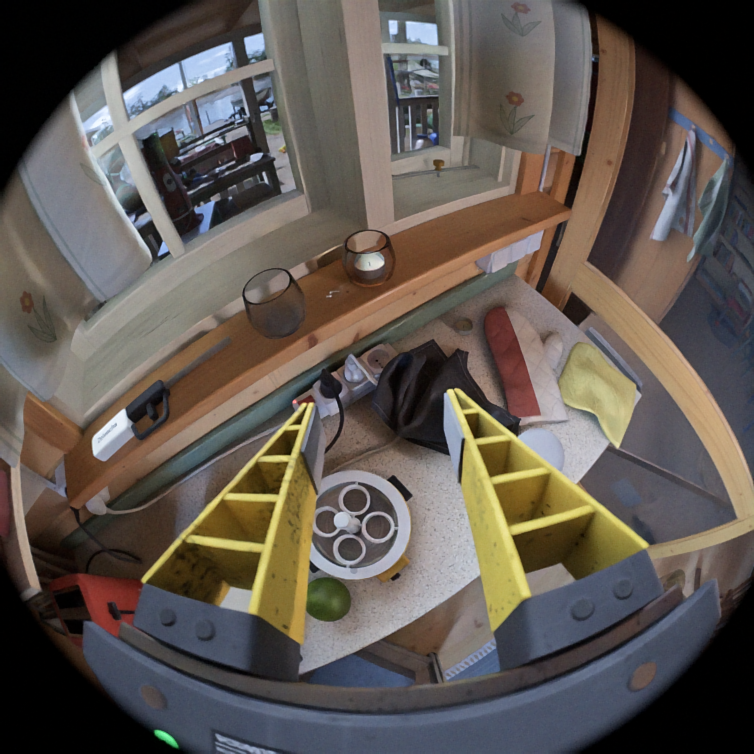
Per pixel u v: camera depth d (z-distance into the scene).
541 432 0.401
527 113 0.242
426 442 0.527
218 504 0.065
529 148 0.286
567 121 0.269
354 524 0.395
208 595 0.057
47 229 0.107
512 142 0.287
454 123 0.298
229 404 0.496
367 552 0.403
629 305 0.576
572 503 0.058
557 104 0.256
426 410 0.512
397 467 0.510
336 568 0.375
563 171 0.505
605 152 0.394
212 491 0.499
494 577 0.054
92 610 0.196
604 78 0.241
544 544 0.055
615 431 0.497
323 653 0.350
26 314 0.111
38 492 0.235
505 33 0.150
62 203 0.101
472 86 0.249
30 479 0.226
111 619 0.217
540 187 0.527
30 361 0.120
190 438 0.488
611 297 0.617
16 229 0.074
